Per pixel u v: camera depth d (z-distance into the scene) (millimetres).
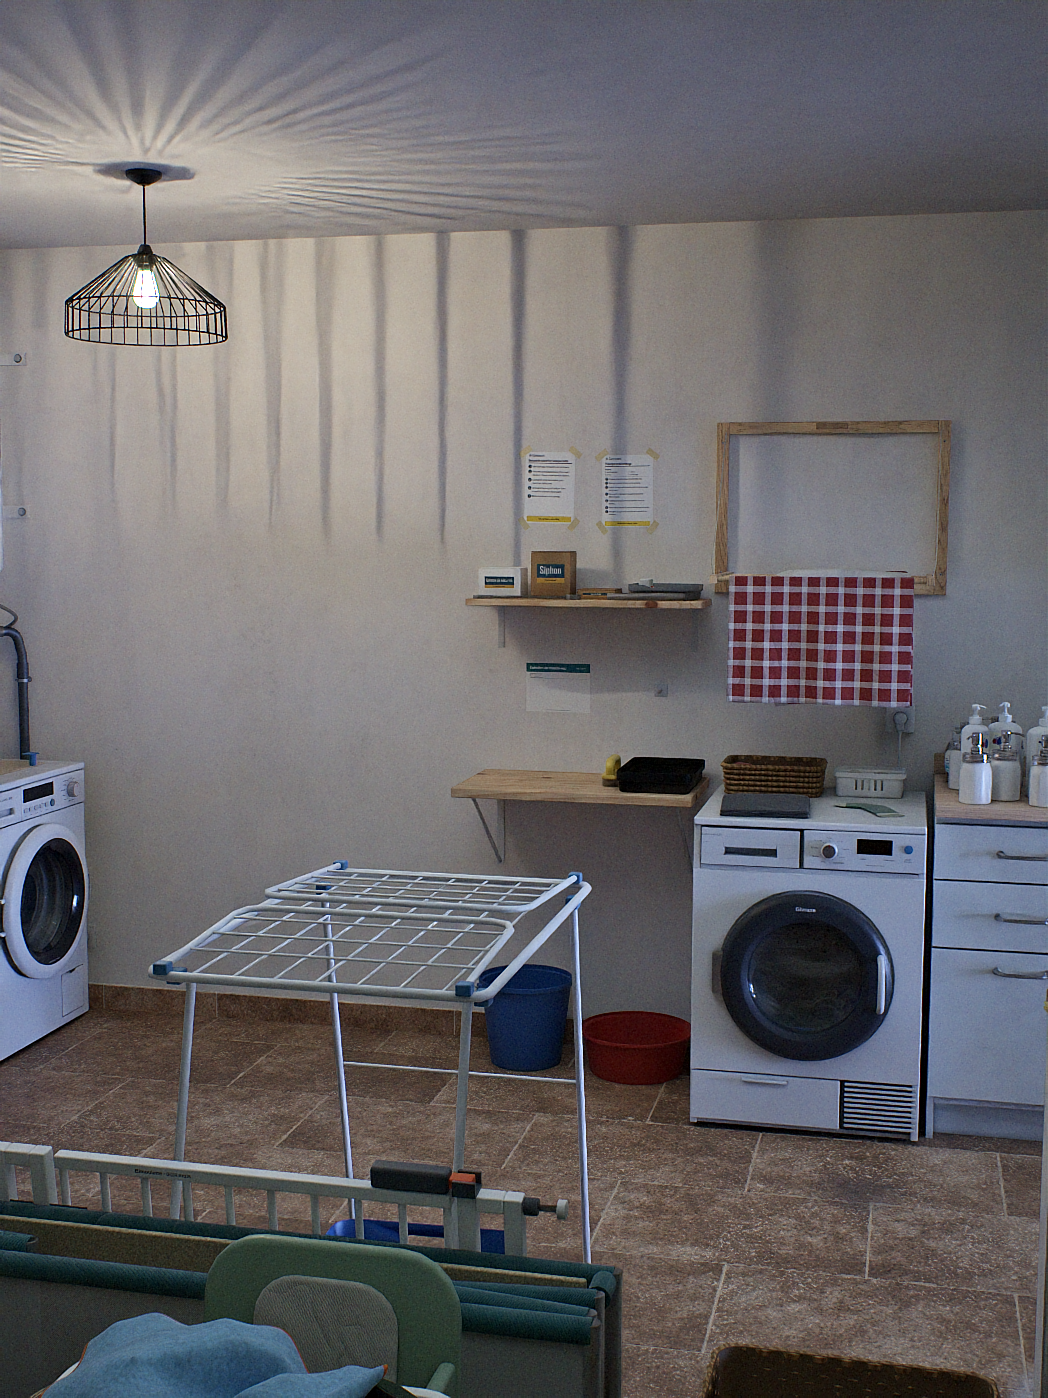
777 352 4819
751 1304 3431
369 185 4327
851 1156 4246
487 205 4587
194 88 3381
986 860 4249
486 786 4791
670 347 4889
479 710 5136
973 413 4711
